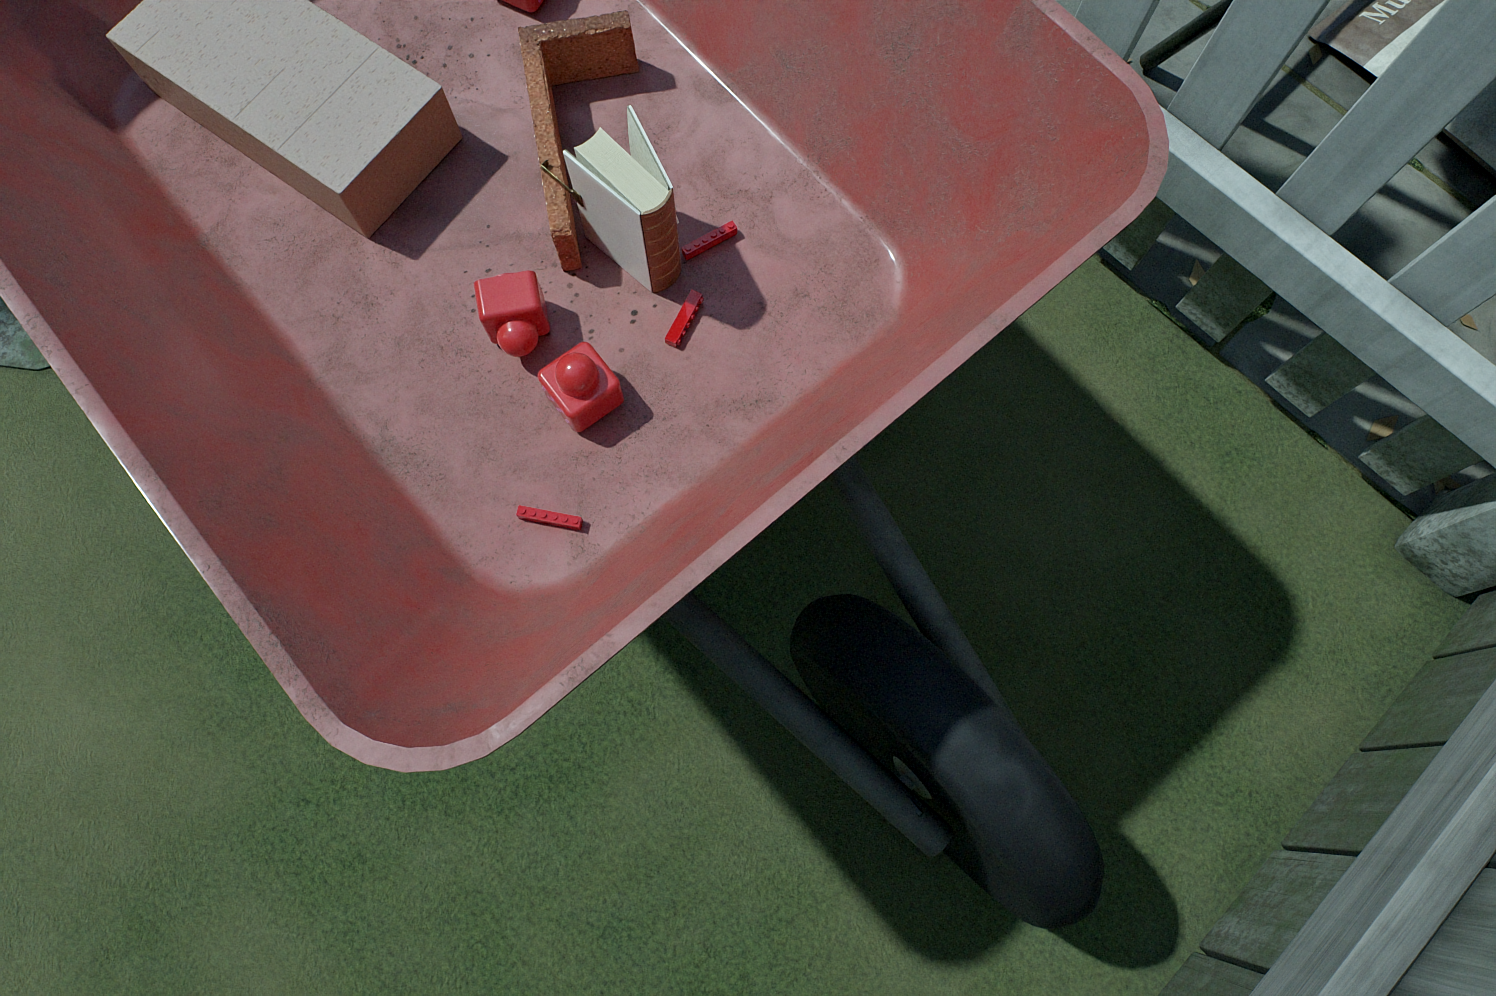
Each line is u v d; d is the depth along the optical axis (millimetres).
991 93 711
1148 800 1132
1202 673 1173
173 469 576
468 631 674
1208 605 1195
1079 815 810
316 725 523
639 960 1080
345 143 785
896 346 723
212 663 1165
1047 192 701
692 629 897
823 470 565
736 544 553
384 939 1083
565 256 808
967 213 767
